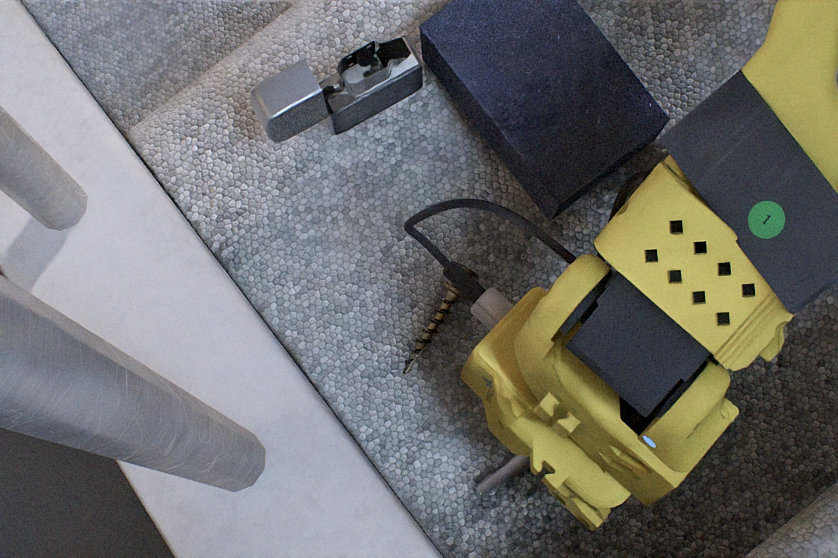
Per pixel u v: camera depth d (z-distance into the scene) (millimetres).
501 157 677
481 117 658
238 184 680
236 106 685
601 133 643
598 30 647
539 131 643
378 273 675
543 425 563
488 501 664
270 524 508
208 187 680
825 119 474
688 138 483
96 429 278
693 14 688
